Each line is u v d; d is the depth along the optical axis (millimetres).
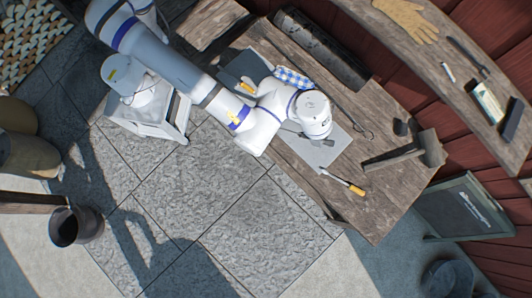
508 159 661
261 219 1964
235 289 1874
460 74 707
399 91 1255
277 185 2010
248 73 1301
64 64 2209
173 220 1964
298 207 1978
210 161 2041
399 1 742
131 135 2080
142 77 1370
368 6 745
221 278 1889
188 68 784
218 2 1584
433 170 1219
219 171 2027
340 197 1200
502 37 641
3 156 1575
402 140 1245
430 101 1126
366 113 1269
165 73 774
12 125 1765
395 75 1180
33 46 2013
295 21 1230
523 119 683
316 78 1300
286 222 1959
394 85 1239
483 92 672
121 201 1991
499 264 1542
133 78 1280
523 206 1020
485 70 709
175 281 1883
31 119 1970
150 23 984
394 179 1213
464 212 1369
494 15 614
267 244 1932
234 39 1533
